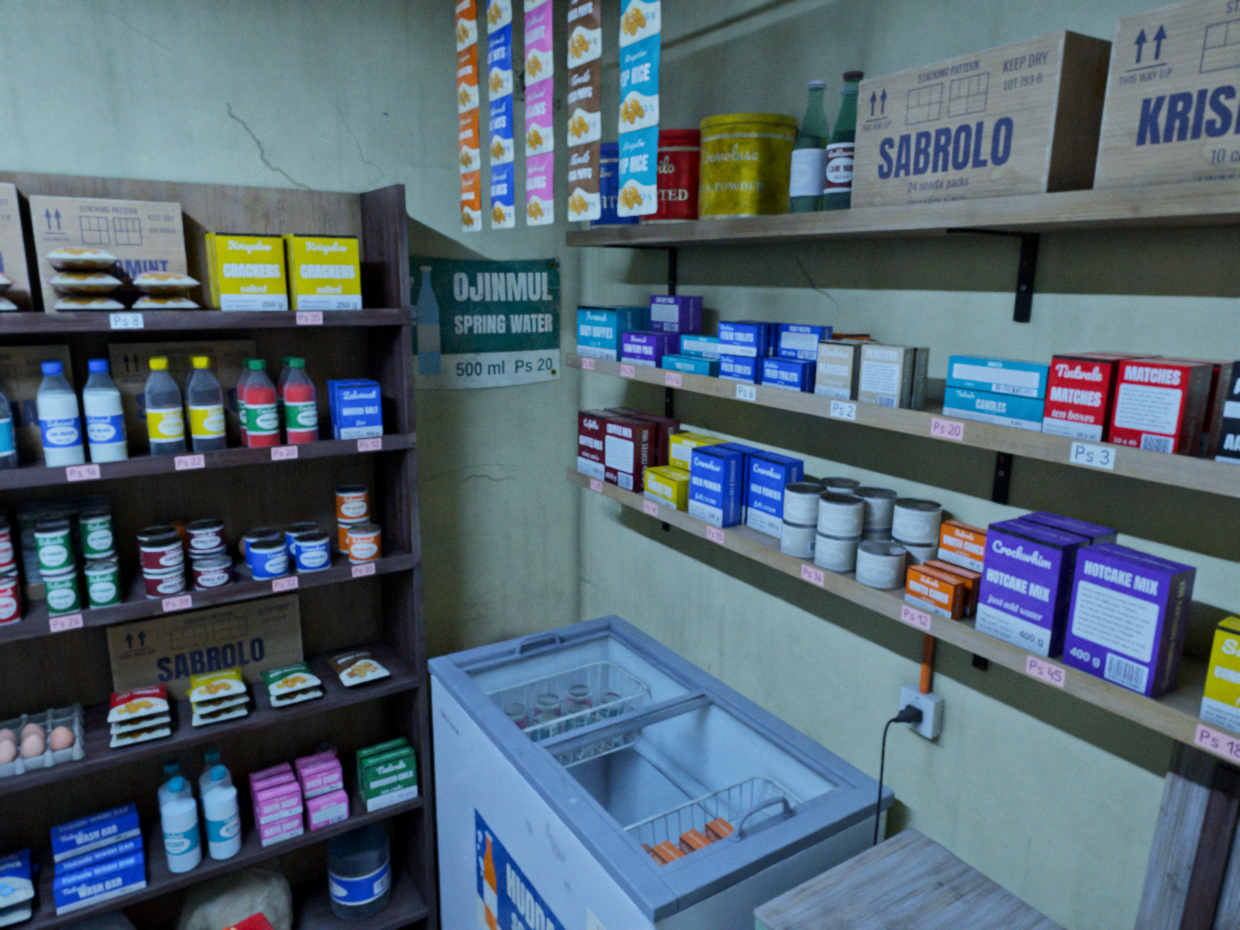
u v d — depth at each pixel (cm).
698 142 165.5
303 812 203.2
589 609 253.2
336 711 221.1
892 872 134.7
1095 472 119.7
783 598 178.8
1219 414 96.9
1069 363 102.3
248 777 211.7
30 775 161.8
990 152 106.3
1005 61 103.2
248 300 173.2
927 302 140.3
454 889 203.5
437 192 209.4
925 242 139.3
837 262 155.8
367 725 226.8
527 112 140.1
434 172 208.0
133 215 168.0
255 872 199.7
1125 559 100.3
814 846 141.3
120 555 186.1
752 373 150.9
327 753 207.3
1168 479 91.8
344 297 176.7
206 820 185.0
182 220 180.0
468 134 161.1
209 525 182.3
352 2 190.3
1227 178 85.2
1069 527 113.1
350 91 193.8
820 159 134.7
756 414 179.6
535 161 141.3
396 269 182.2
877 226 121.2
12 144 162.4
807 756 163.1
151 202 169.3
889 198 120.7
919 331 142.2
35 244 167.0
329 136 193.2
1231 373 87.7
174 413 163.9
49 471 152.0
